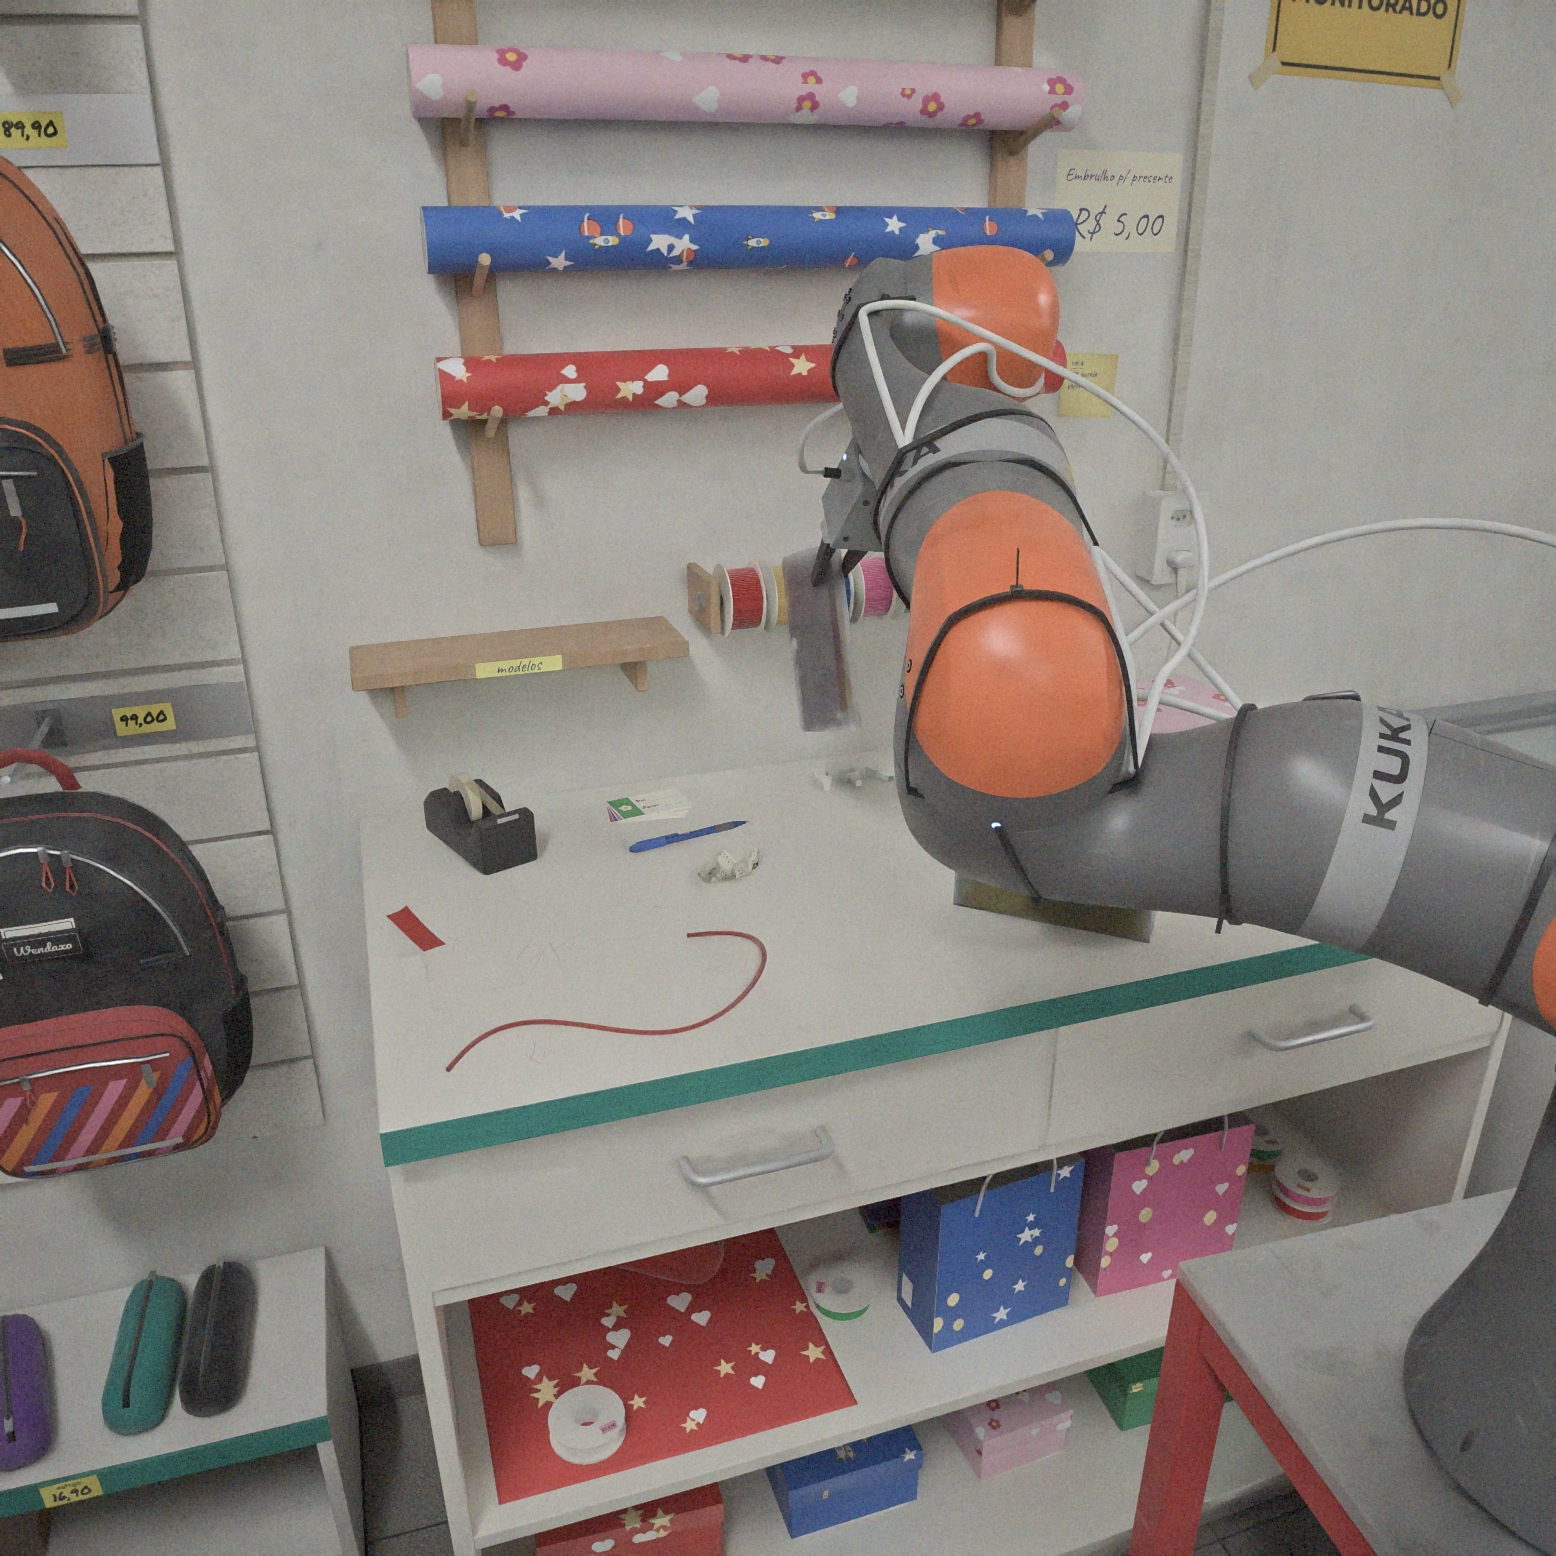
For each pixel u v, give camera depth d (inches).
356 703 54.08
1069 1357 50.49
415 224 48.04
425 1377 39.81
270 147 45.54
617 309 51.57
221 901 54.46
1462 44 59.20
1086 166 55.55
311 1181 61.93
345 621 52.68
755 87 47.19
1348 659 70.92
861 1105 41.37
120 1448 51.88
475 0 45.88
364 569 52.16
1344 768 24.83
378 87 45.94
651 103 46.48
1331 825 24.71
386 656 51.48
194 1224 60.74
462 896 48.46
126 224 44.25
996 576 26.17
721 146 50.51
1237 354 61.50
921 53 51.60
